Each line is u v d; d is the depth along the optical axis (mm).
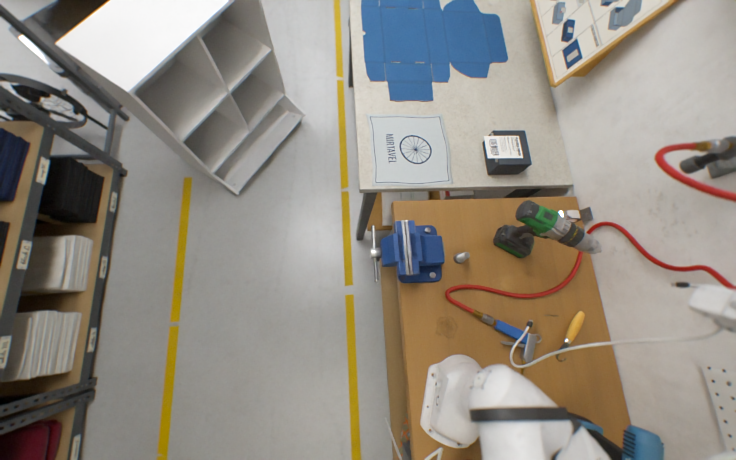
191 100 1363
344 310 1683
